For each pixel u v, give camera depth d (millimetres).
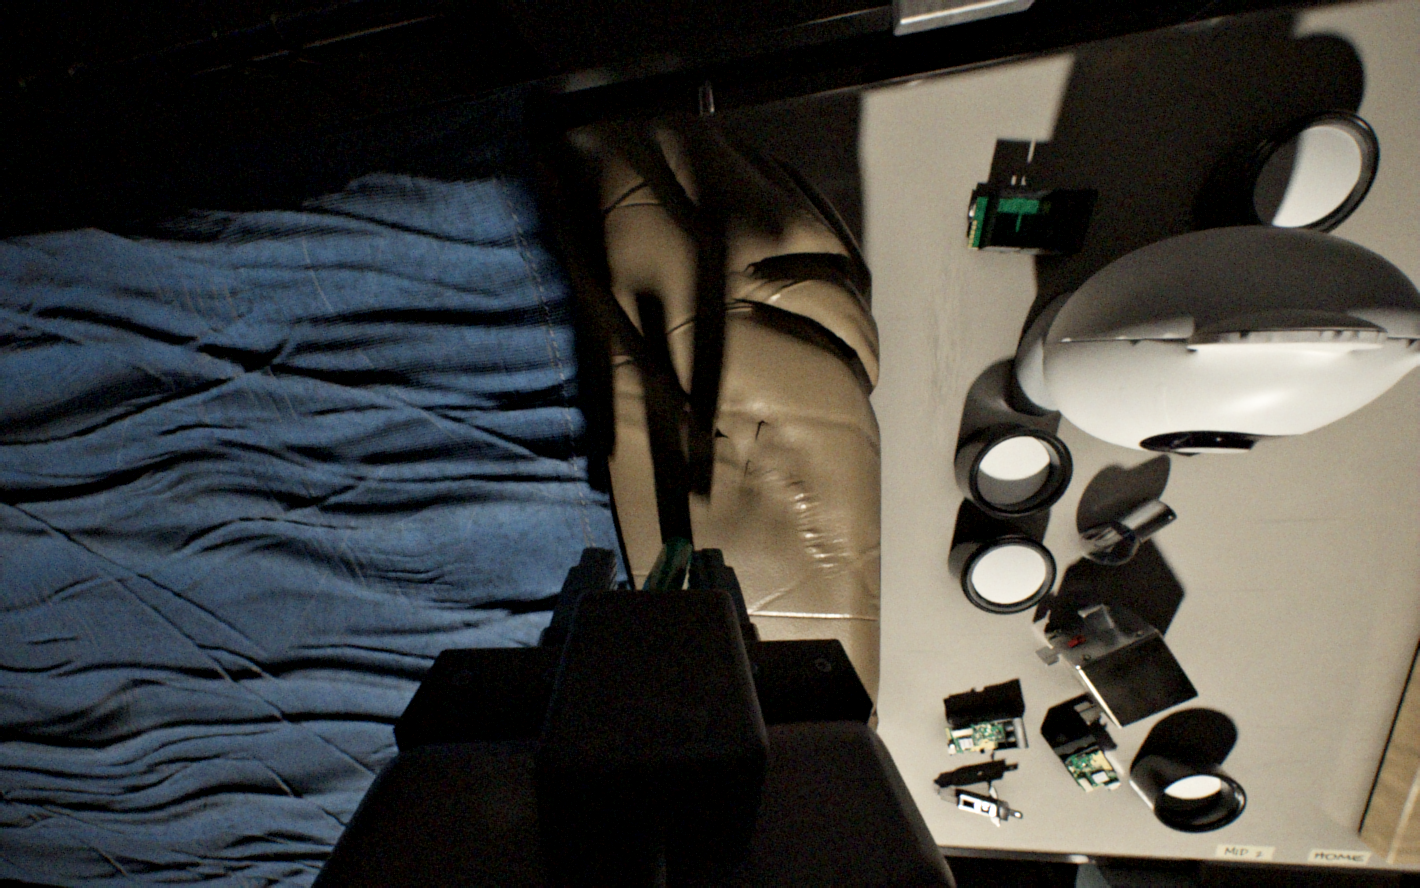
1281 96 179
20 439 203
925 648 271
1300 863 285
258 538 204
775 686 91
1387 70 173
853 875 61
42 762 277
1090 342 163
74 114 250
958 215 204
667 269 157
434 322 164
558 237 165
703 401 172
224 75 298
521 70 322
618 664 66
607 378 168
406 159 151
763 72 226
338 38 270
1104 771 268
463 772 69
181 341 180
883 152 201
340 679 222
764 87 857
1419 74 172
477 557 193
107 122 249
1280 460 217
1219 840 285
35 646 246
